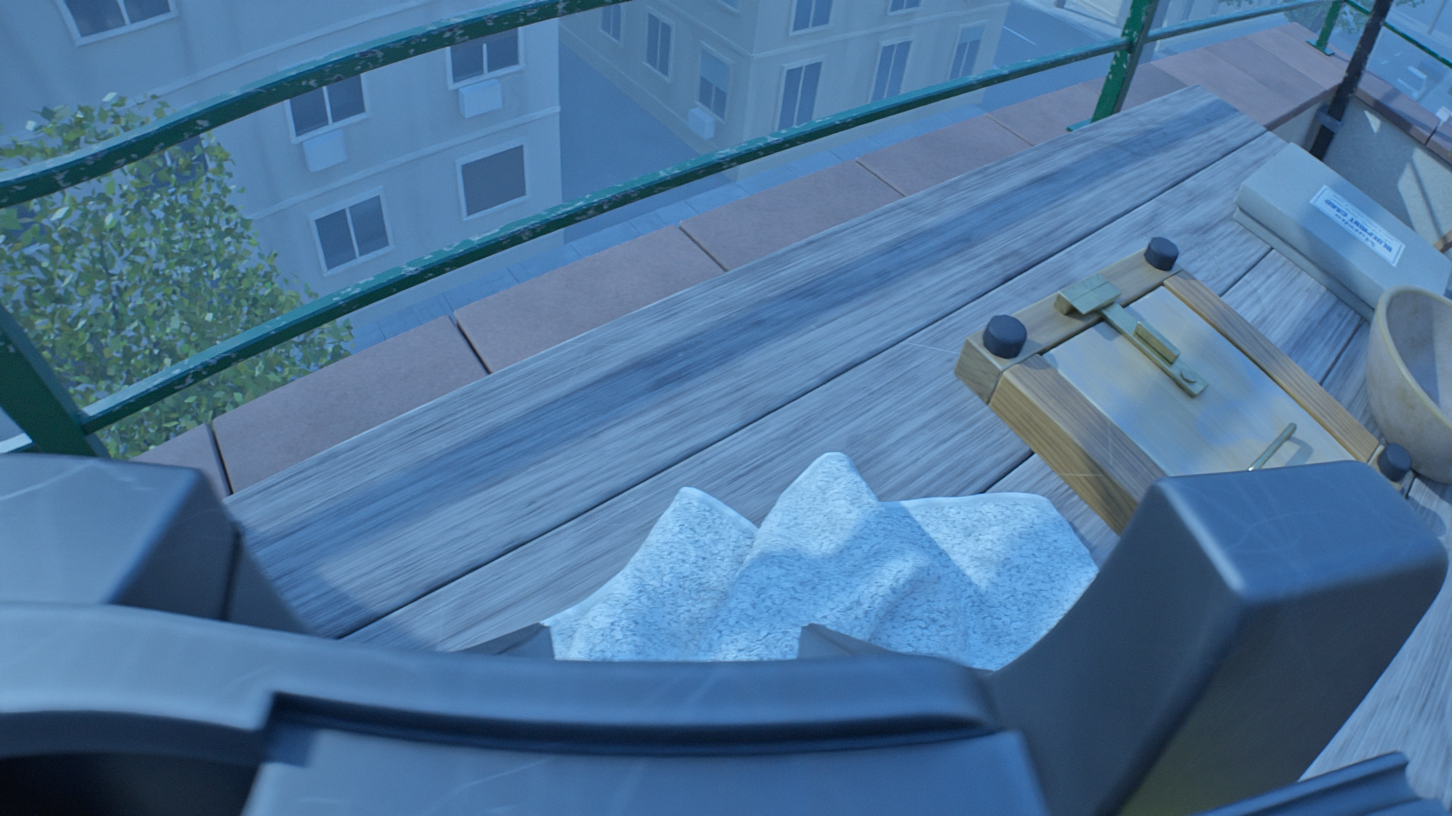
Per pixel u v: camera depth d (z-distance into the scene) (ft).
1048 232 1.991
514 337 2.363
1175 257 1.761
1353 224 2.080
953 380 1.591
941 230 1.931
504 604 1.144
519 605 1.147
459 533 1.214
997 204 2.044
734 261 2.728
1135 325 1.606
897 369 1.593
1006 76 2.833
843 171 3.190
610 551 1.237
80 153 1.051
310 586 1.094
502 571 1.182
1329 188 2.211
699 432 1.425
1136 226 2.076
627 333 1.567
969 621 1.193
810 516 1.216
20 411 1.158
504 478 1.300
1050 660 0.184
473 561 1.186
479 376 2.245
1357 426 1.506
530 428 1.379
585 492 1.306
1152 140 2.452
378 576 1.134
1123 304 1.684
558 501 1.286
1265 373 1.602
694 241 2.808
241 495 1.175
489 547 1.207
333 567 1.127
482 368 2.271
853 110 2.452
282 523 1.158
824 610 0.987
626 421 1.420
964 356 1.559
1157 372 1.548
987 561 1.250
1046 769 0.180
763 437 1.436
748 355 1.568
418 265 1.745
